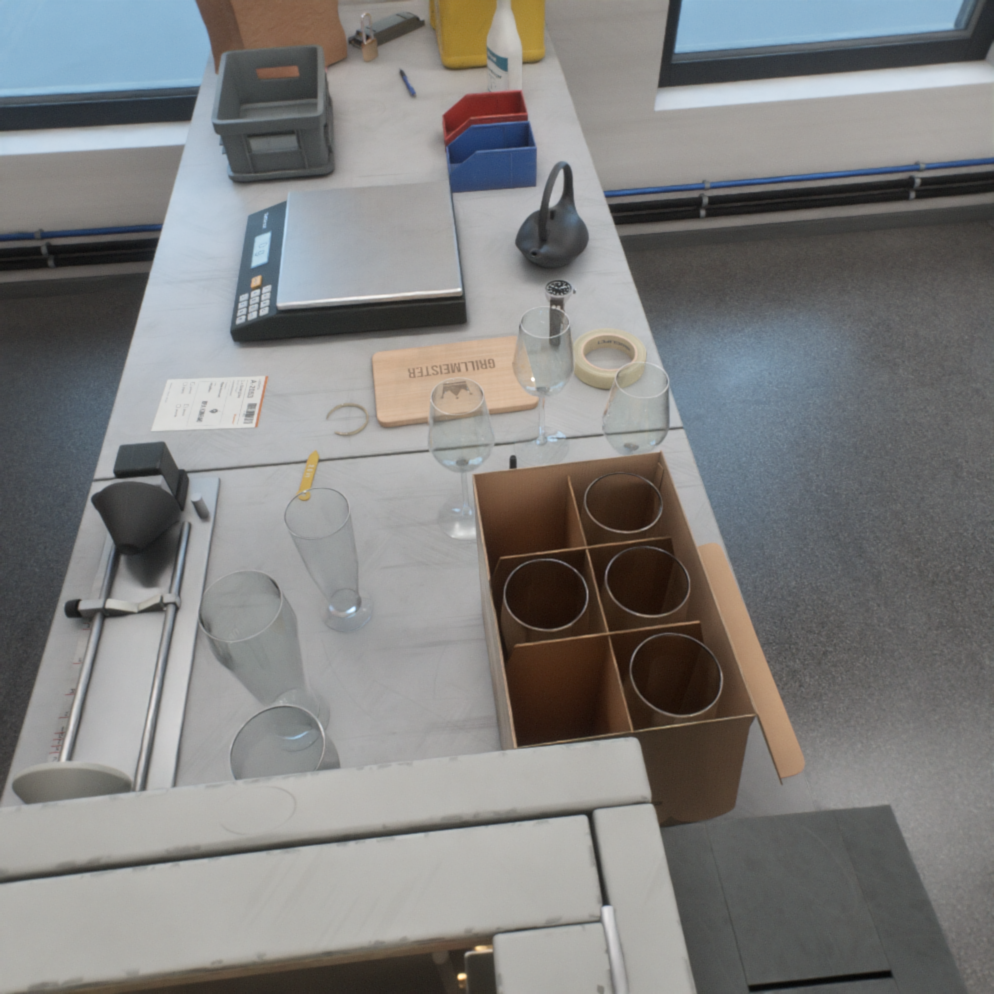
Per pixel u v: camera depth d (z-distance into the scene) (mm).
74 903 365
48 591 1988
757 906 389
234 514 1045
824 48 2510
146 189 2486
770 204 2700
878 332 2515
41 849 380
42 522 2123
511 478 764
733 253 2794
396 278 1238
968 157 2685
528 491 782
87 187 2465
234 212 1491
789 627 1874
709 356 2466
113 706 873
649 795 389
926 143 2631
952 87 2498
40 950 354
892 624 1873
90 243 2572
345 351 1241
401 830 383
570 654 676
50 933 358
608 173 2594
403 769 398
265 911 360
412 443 1116
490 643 796
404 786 393
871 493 2116
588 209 1470
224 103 1547
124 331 2608
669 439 1109
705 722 596
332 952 351
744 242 2832
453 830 380
